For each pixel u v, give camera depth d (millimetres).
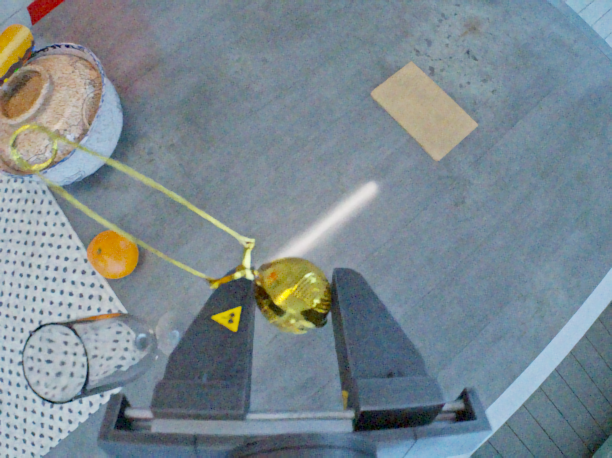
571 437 1102
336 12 483
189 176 438
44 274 411
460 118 448
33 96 339
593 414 1116
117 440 110
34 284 409
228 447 114
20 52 313
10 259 415
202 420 121
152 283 414
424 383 134
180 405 118
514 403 390
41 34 485
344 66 466
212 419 121
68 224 423
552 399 1130
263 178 438
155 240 424
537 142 447
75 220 428
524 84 464
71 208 431
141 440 111
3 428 374
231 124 451
